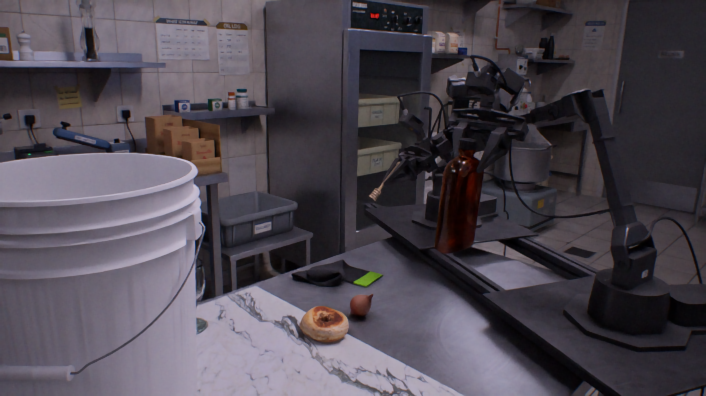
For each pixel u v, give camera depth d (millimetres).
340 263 1286
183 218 680
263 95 3260
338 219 2960
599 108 954
